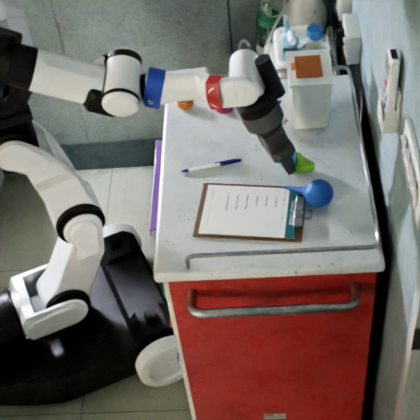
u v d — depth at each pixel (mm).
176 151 1956
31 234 3123
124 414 2561
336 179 1844
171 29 2835
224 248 1735
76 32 2848
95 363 2499
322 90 1869
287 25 2343
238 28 2829
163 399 2585
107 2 2756
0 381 2486
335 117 1987
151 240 3046
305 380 2043
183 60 2933
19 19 1741
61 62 1658
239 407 2147
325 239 1727
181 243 1756
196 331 1886
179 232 1778
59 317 2471
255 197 1823
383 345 1961
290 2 2559
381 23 1719
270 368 2002
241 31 2838
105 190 3249
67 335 2580
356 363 1982
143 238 3057
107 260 2733
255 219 1778
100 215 2296
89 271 2457
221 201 1824
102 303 2654
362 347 1929
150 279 2676
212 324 1864
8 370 2511
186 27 2828
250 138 1964
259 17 2601
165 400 2582
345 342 1914
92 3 2760
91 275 2473
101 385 2576
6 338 2471
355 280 1737
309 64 1900
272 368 2002
